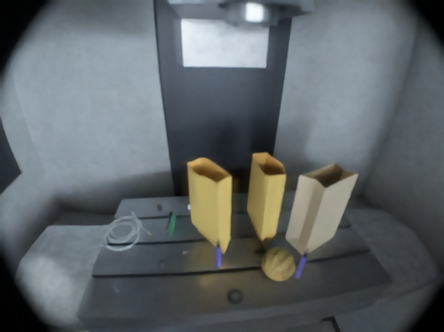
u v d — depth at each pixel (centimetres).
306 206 64.9
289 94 107.1
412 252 83.9
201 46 86.5
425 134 99.3
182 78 95.2
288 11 43.6
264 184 59.1
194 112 103.9
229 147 116.0
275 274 58.3
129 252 68.8
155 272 63.2
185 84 96.7
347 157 132.0
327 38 94.8
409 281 73.7
